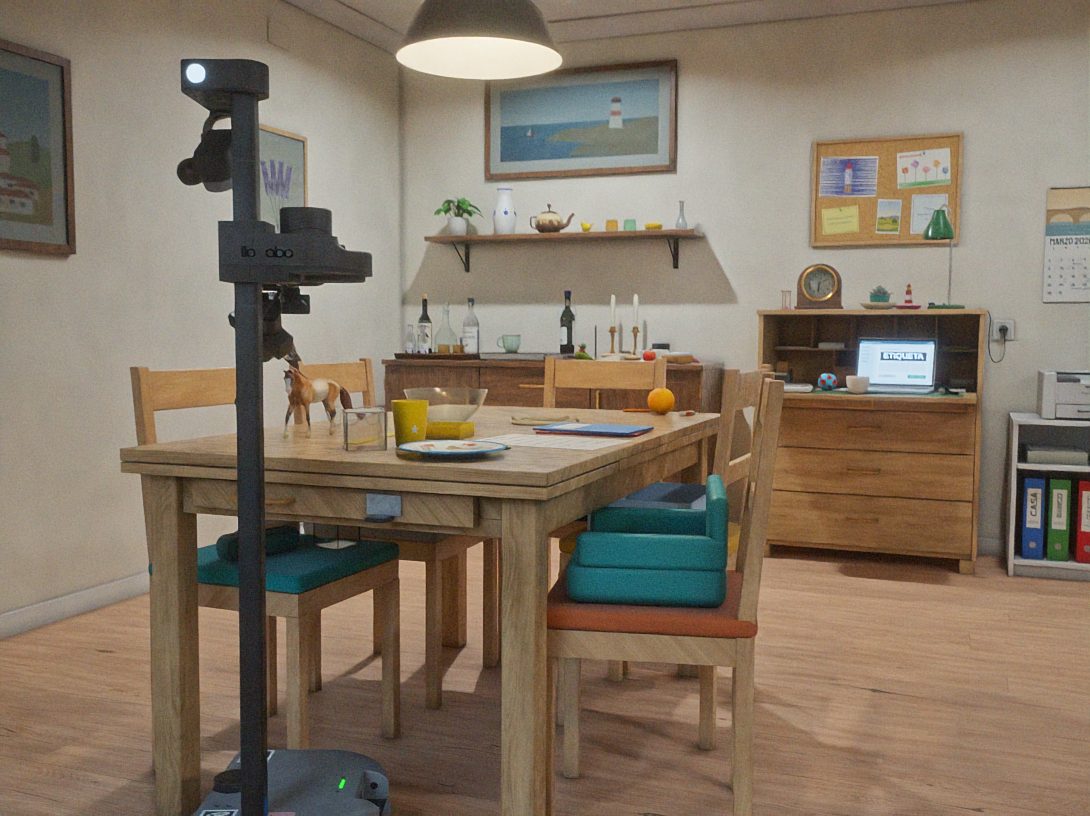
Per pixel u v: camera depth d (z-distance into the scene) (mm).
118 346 3879
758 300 5106
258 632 1788
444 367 5223
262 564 1791
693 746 2571
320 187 5040
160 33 4033
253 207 1737
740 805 1950
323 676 3071
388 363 5318
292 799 1903
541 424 2652
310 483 1963
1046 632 3581
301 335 4933
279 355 2133
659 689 2975
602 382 3479
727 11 5036
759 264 5093
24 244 3458
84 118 3704
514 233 5532
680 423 2761
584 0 4975
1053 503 4372
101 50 3767
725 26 5078
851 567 4536
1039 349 4686
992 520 4799
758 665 3196
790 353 5042
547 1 4993
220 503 2073
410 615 3728
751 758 1941
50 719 2736
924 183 4796
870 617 3744
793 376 5044
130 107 3901
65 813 2211
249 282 1745
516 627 1875
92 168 3743
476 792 2309
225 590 2307
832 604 3917
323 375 3011
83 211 3711
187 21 4168
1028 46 4626
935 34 4753
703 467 3037
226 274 1727
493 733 2644
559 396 5017
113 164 3832
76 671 3114
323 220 1747
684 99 5170
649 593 1986
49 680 3036
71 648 3337
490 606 3141
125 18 3868
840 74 4906
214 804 1883
